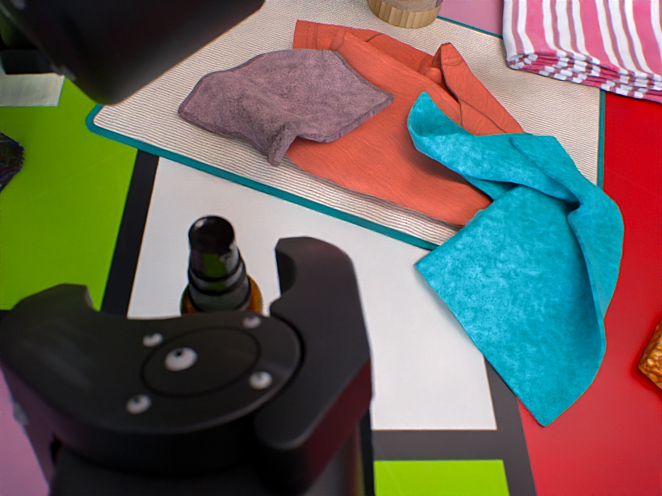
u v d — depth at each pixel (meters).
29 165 0.341
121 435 0.087
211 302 0.205
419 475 0.270
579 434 0.293
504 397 0.299
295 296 0.127
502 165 0.359
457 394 0.296
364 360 0.099
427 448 0.278
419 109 0.371
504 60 0.467
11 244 0.309
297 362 0.101
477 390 0.299
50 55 0.128
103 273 0.307
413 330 0.314
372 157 0.363
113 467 0.093
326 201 0.355
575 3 0.514
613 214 0.363
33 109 0.367
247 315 0.120
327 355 0.102
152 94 0.387
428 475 0.271
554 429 0.293
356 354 0.101
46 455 0.115
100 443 0.090
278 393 0.093
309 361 0.100
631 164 0.420
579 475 0.281
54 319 0.128
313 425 0.083
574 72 0.456
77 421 0.090
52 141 0.354
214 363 0.102
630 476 0.284
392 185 0.352
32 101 0.369
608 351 0.325
